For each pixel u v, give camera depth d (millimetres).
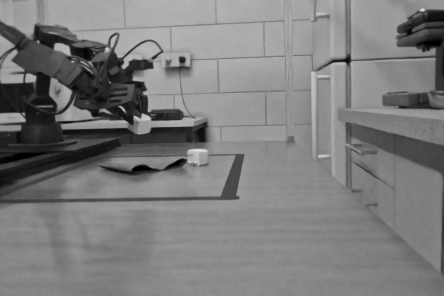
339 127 1386
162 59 2221
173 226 572
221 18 2219
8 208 704
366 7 1337
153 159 1210
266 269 416
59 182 935
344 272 403
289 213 620
